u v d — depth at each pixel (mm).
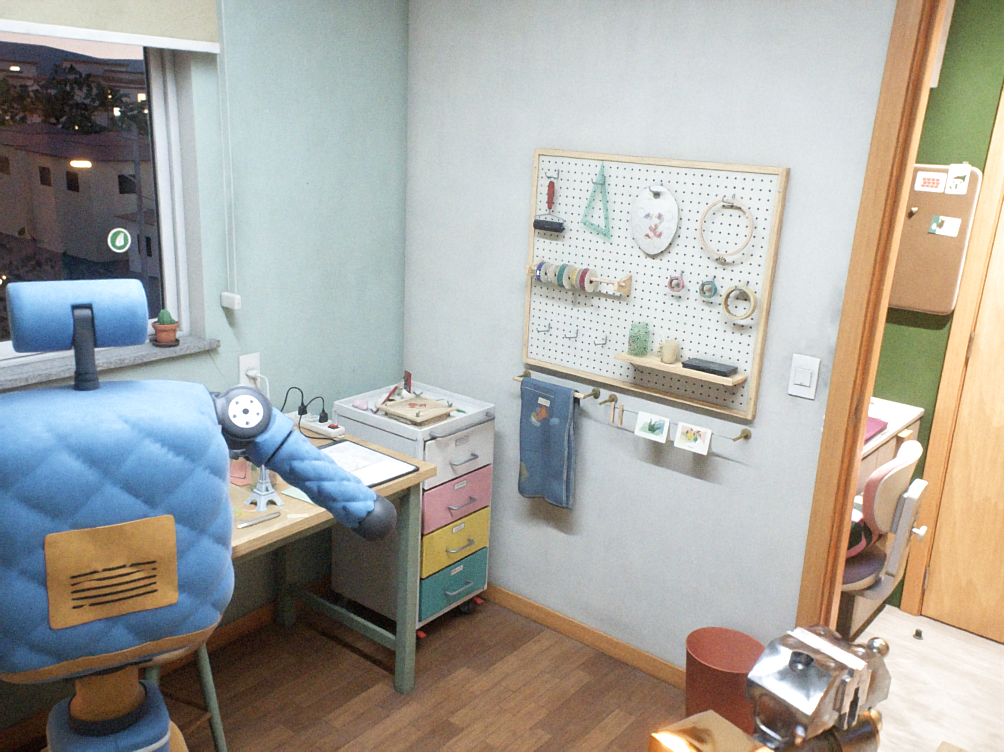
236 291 2910
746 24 2594
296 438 1806
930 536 3576
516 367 3309
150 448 1562
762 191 2623
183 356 2893
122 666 1734
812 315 2626
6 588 1504
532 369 3267
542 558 3403
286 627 3362
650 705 3038
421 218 3453
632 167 2854
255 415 1772
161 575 1602
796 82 2540
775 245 2627
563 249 3063
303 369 3270
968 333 3361
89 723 1732
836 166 2516
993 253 3286
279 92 2963
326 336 3320
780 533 2810
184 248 2905
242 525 2395
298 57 2992
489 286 3315
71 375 2606
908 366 3515
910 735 2988
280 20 2917
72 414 1540
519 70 3069
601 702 3038
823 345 2623
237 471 2736
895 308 3504
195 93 2747
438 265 3445
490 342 3361
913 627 3590
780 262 2653
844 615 3370
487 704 2999
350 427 3191
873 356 2600
